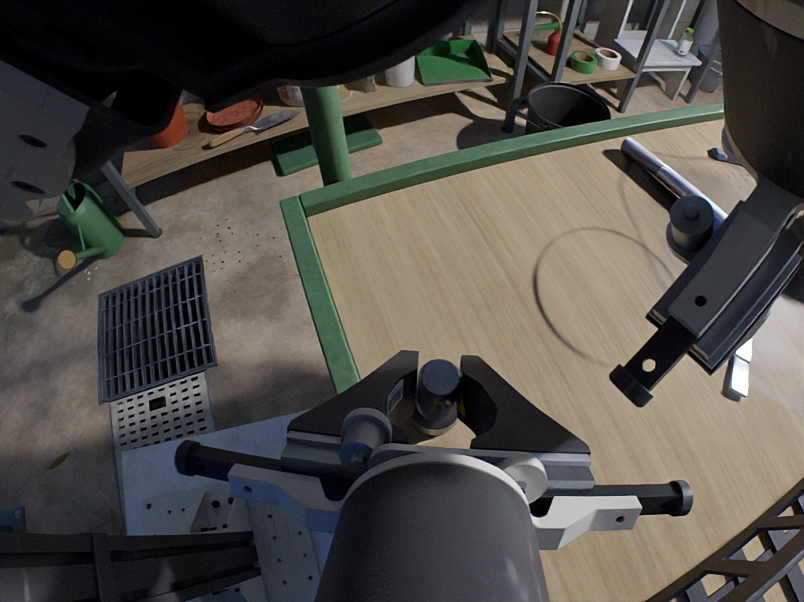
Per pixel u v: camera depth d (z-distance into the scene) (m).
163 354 1.450
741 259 0.078
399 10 0.053
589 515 0.111
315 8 0.050
